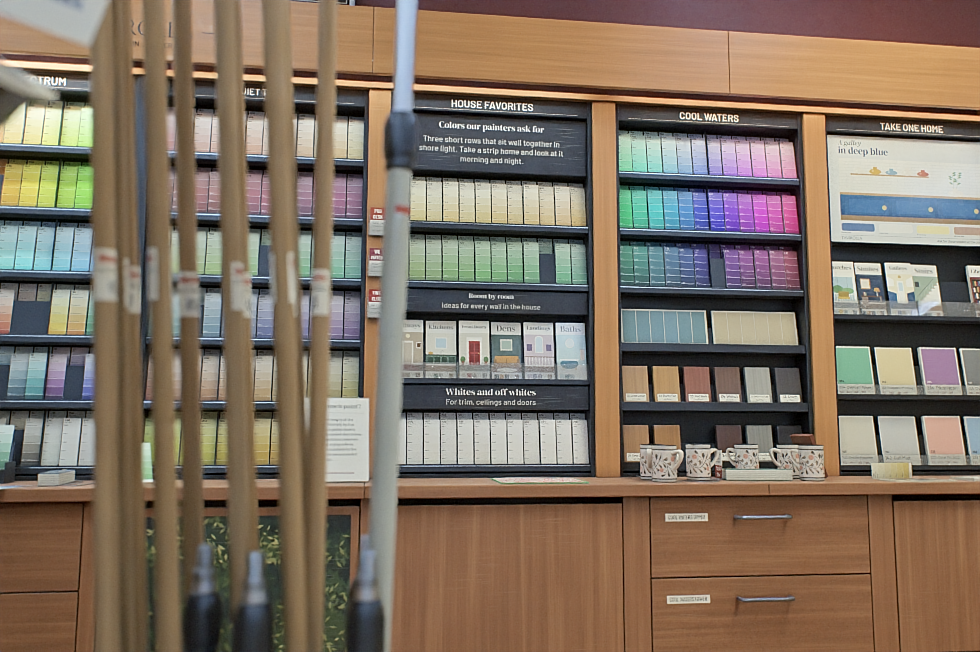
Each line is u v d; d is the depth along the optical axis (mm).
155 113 952
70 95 2826
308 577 1008
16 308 2725
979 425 3147
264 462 2757
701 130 3141
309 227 2886
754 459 2813
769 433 3022
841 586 2632
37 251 2746
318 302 1064
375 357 2812
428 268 2911
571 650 2498
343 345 2822
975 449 3122
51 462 2678
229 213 1028
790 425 3094
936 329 3215
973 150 3237
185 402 1064
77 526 2351
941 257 3251
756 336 3061
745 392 3030
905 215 3168
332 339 2821
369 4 3170
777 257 3096
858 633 2623
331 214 1093
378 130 2897
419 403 2846
